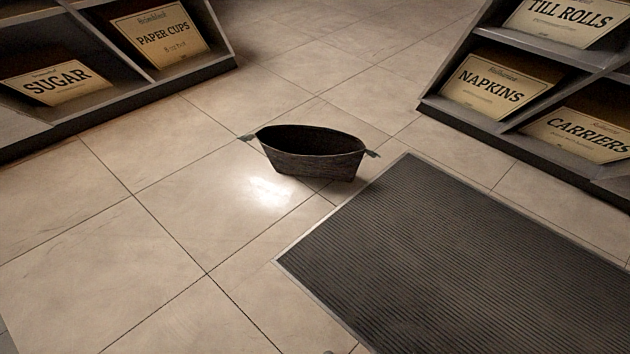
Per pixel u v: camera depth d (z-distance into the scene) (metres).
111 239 0.752
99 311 0.644
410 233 0.786
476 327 0.644
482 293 0.691
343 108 1.116
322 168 0.711
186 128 1.023
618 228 0.813
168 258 0.724
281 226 0.789
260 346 0.610
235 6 1.680
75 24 0.988
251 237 0.766
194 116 1.064
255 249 0.745
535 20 0.601
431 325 0.645
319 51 1.383
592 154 0.796
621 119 0.695
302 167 0.719
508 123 0.844
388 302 0.672
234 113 1.081
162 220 0.791
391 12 1.686
